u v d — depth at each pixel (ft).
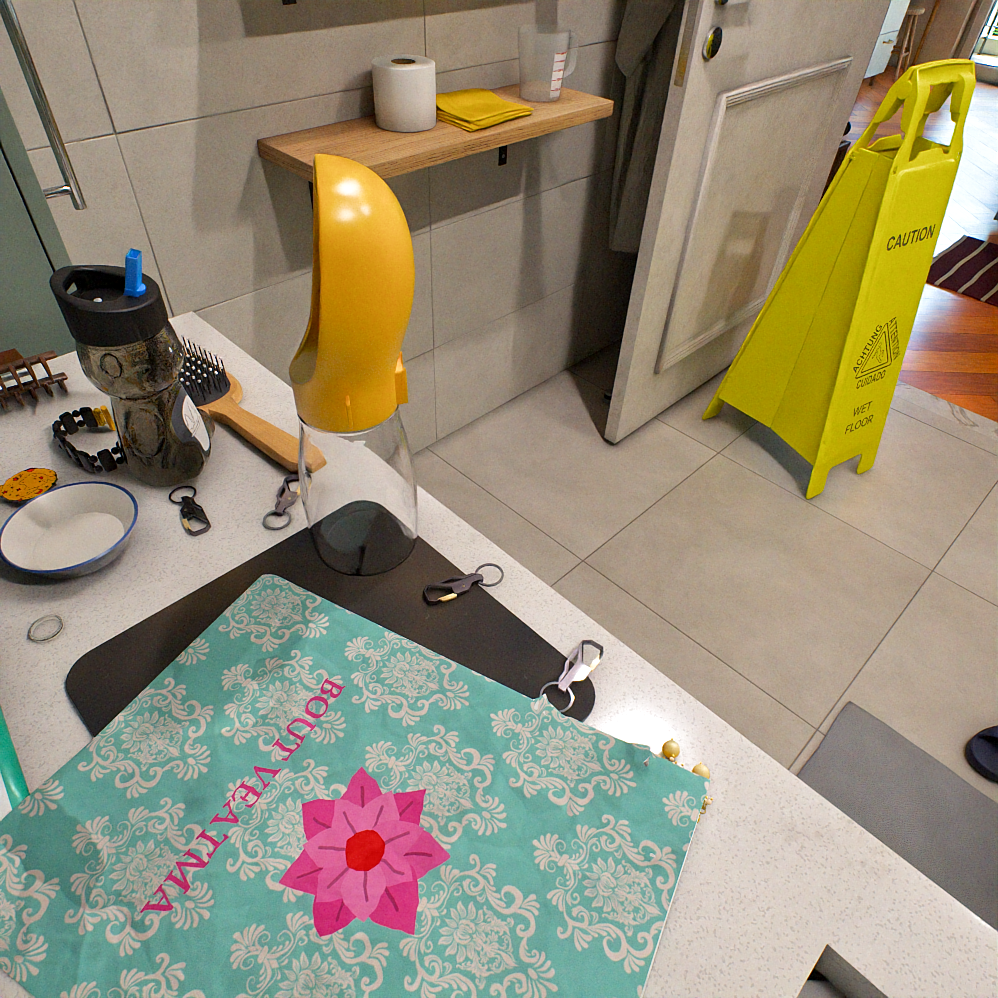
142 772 1.237
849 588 5.326
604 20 5.209
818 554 5.574
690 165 4.901
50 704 1.343
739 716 4.503
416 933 1.076
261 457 1.893
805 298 5.491
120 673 1.384
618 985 1.042
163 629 1.463
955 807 4.101
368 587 1.564
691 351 6.453
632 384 6.048
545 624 1.523
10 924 1.067
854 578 5.402
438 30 4.274
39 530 1.641
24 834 1.143
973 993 1.055
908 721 4.521
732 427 6.763
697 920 1.113
